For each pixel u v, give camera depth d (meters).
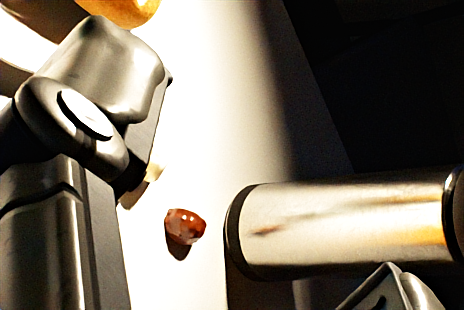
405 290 0.145
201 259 0.857
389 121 1.561
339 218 0.807
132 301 0.799
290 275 0.859
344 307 0.151
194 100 0.869
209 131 0.878
